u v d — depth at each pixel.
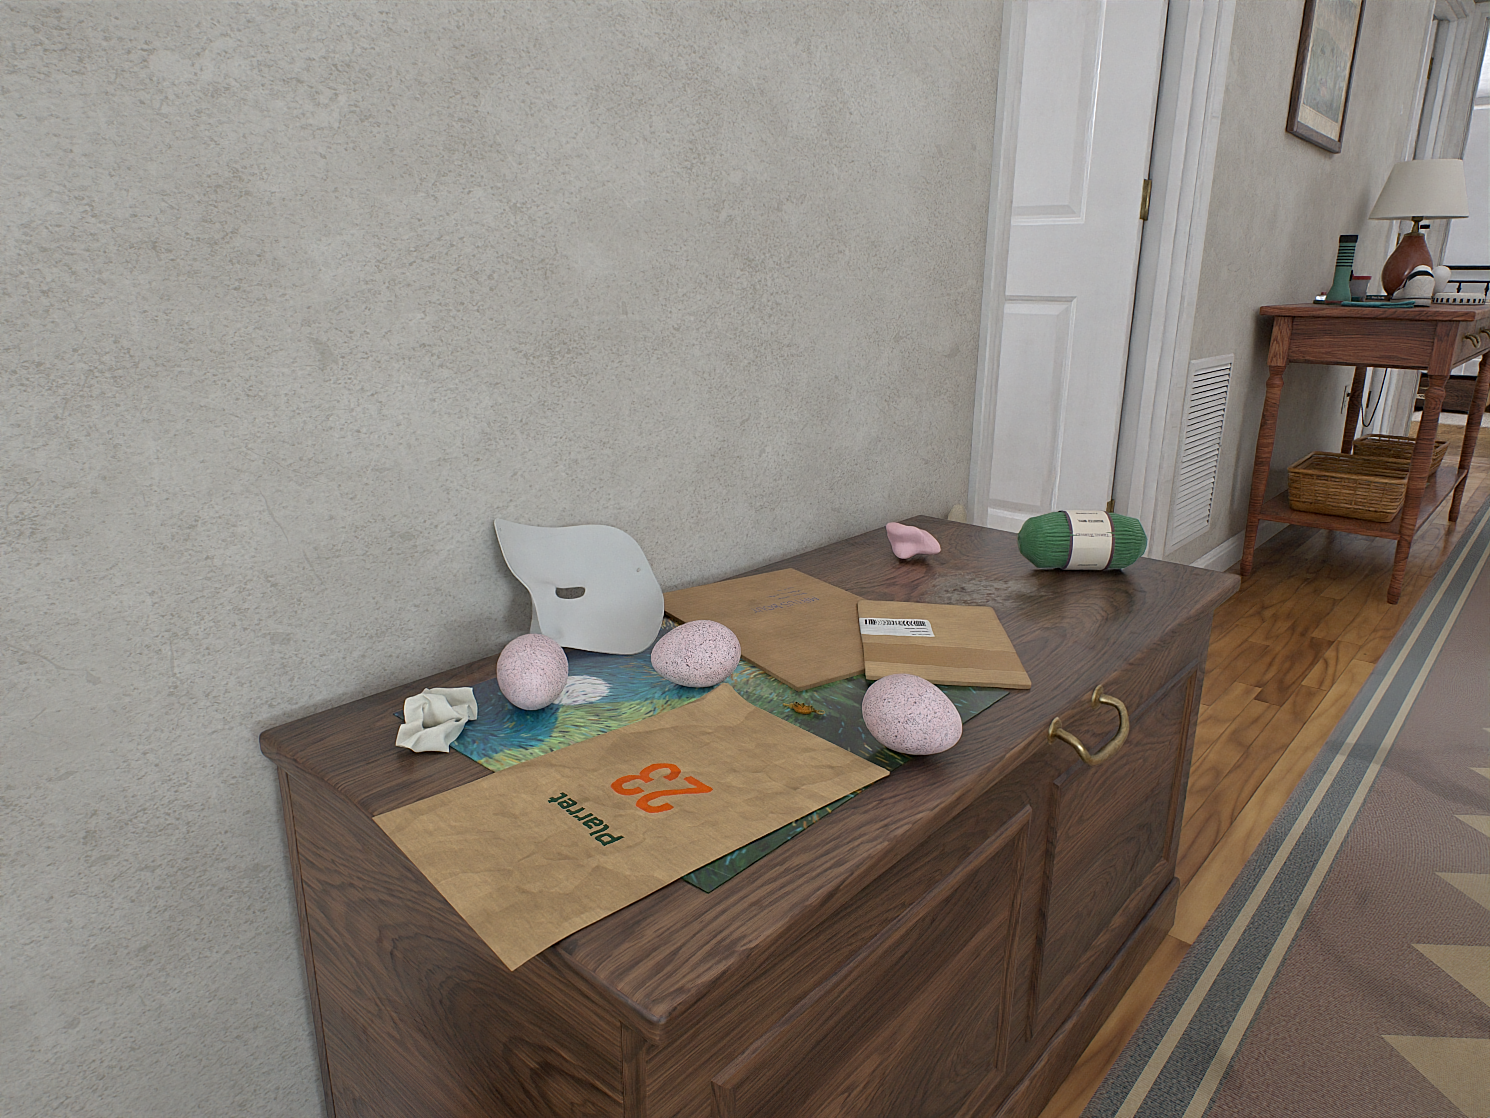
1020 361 2.512
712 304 1.106
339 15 0.742
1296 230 2.920
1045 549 1.176
